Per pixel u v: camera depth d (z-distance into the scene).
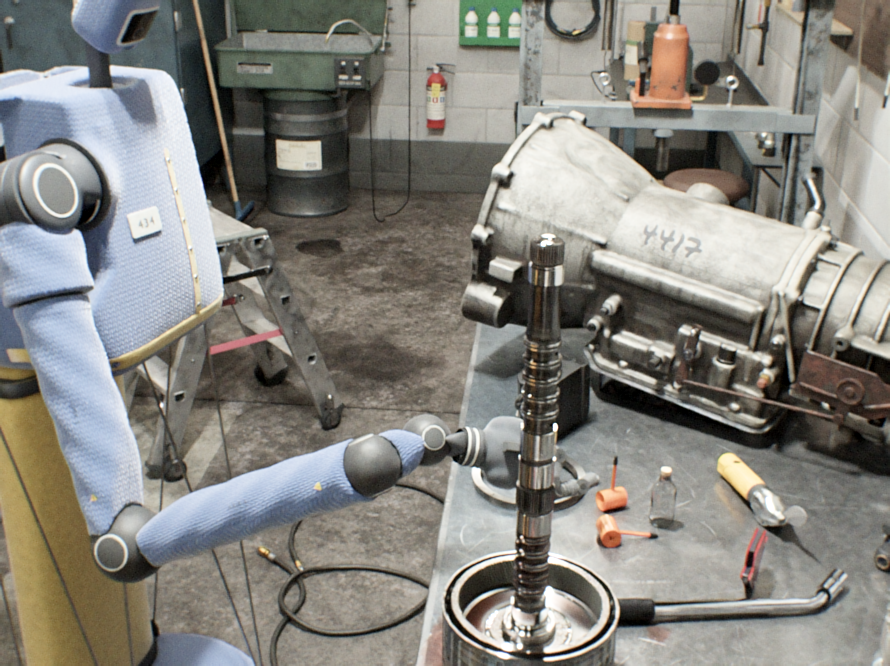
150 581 3.174
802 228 2.201
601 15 6.286
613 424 2.160
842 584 1.666
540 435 1.366
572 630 1.505
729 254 2.074
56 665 2.304
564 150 2.233
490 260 2.242
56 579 2.236
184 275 2.035
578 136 2.275
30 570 2.214
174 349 4.626
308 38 6.366
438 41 6.428
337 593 3.133
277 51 5.864
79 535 2.261
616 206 2.185
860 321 1.964
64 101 1.805
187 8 5.743
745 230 2.099
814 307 1.993
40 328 1.718
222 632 2.973
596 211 2.179
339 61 5.800
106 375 1.755
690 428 2.148
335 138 6.178
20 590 2.248
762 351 2.043
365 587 3.159
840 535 1.819
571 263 2.191
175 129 2.049
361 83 5.833
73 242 1.753
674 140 6.518
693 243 2.107
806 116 2.991
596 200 2.185
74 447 1.721
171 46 5.604
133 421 4.047
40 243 1.711
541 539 1.425
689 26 6.263
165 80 2.032
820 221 2.201
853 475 1.994
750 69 5.378
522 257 2.212
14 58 5.705
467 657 1.425
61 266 1.724
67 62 5.687
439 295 5.213
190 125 5.881
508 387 2.302
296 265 5.562
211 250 2.152
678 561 1.748
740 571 1.725
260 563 3.259
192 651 2.628
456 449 1.664
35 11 5.601
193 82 5.897
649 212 2.169
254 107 6.682
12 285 1.715
